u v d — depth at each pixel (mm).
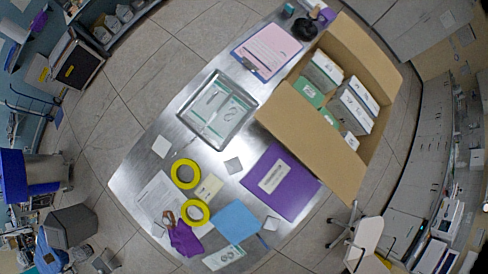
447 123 793
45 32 789
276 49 699
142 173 629
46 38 859
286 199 600
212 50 1673
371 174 1484
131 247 1369
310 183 607
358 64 515
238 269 569
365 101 541
